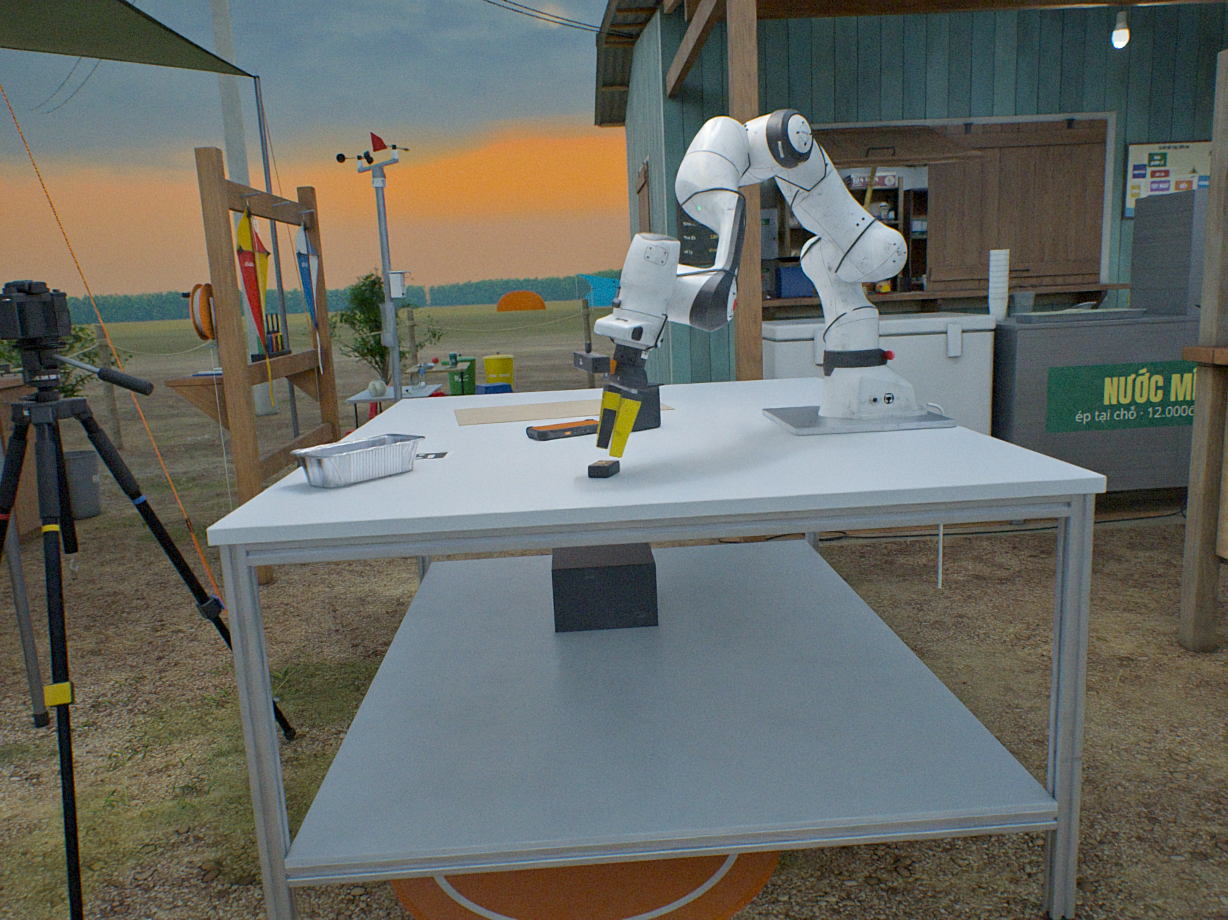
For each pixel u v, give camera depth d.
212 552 4.079
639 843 1.433
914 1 4.505
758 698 1.873
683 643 2.179
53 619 1.675
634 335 1.440
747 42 3.395
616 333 1.431
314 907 1.649
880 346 3.799
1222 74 2.307
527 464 1.669
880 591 3.158
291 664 2.767
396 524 1.311
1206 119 5.896
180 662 2.825
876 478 1.414
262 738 1.369
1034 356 3.767
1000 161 5.852
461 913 1.608
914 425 1.840
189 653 2.895
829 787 1.533
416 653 2.197
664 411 2.287
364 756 1.713
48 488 1.722
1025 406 3.803
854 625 2.240
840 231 1.839
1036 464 1.460
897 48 5.721
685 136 5.753
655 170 6.371
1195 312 3.840
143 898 1.698
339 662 2.765
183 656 2.873
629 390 1.474
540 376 11.839
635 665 2.066
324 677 2.660
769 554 2.856
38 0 3.263
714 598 2.481
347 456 1.537
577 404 2.488
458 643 2.248
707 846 1.445
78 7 3.344
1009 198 5.897
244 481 3.500
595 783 1.580
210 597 2.097
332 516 1.337
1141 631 2.707
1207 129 5.908
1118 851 1.698
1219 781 1.909
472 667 2.098
